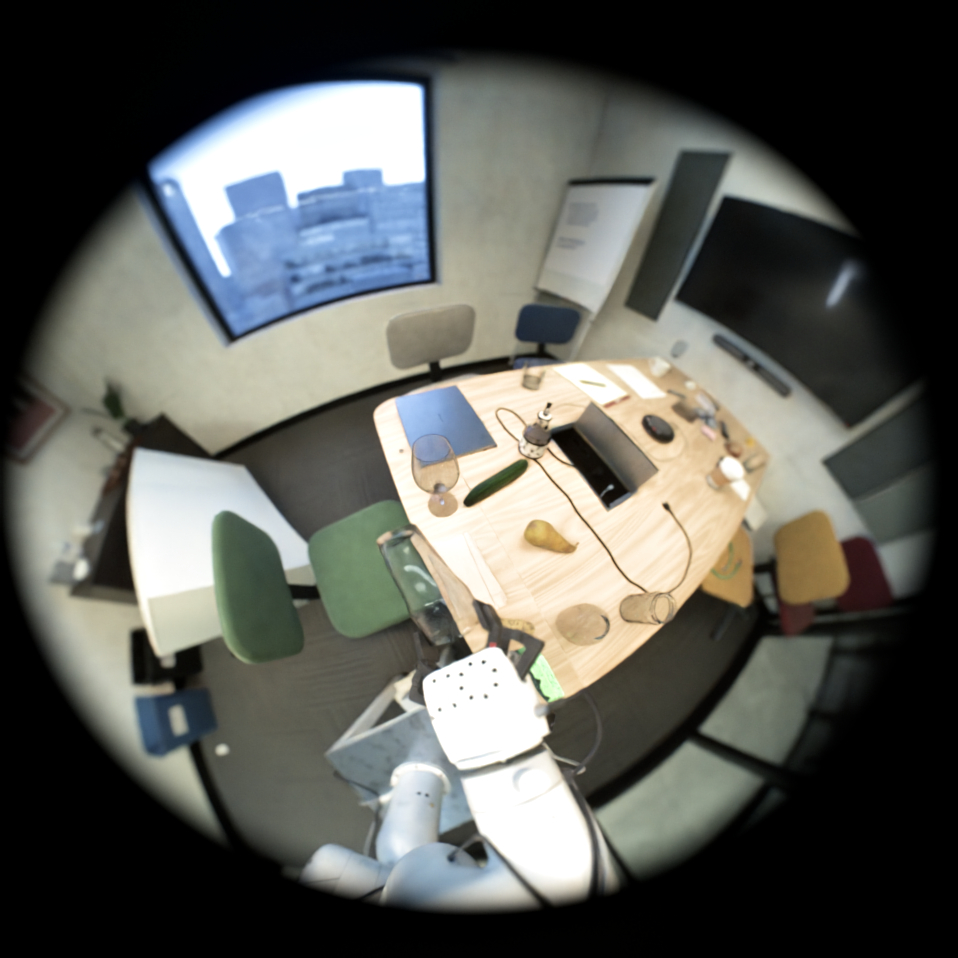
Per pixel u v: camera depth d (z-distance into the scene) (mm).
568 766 508
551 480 570
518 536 494
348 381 1649
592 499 546
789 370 451
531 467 594
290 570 777
